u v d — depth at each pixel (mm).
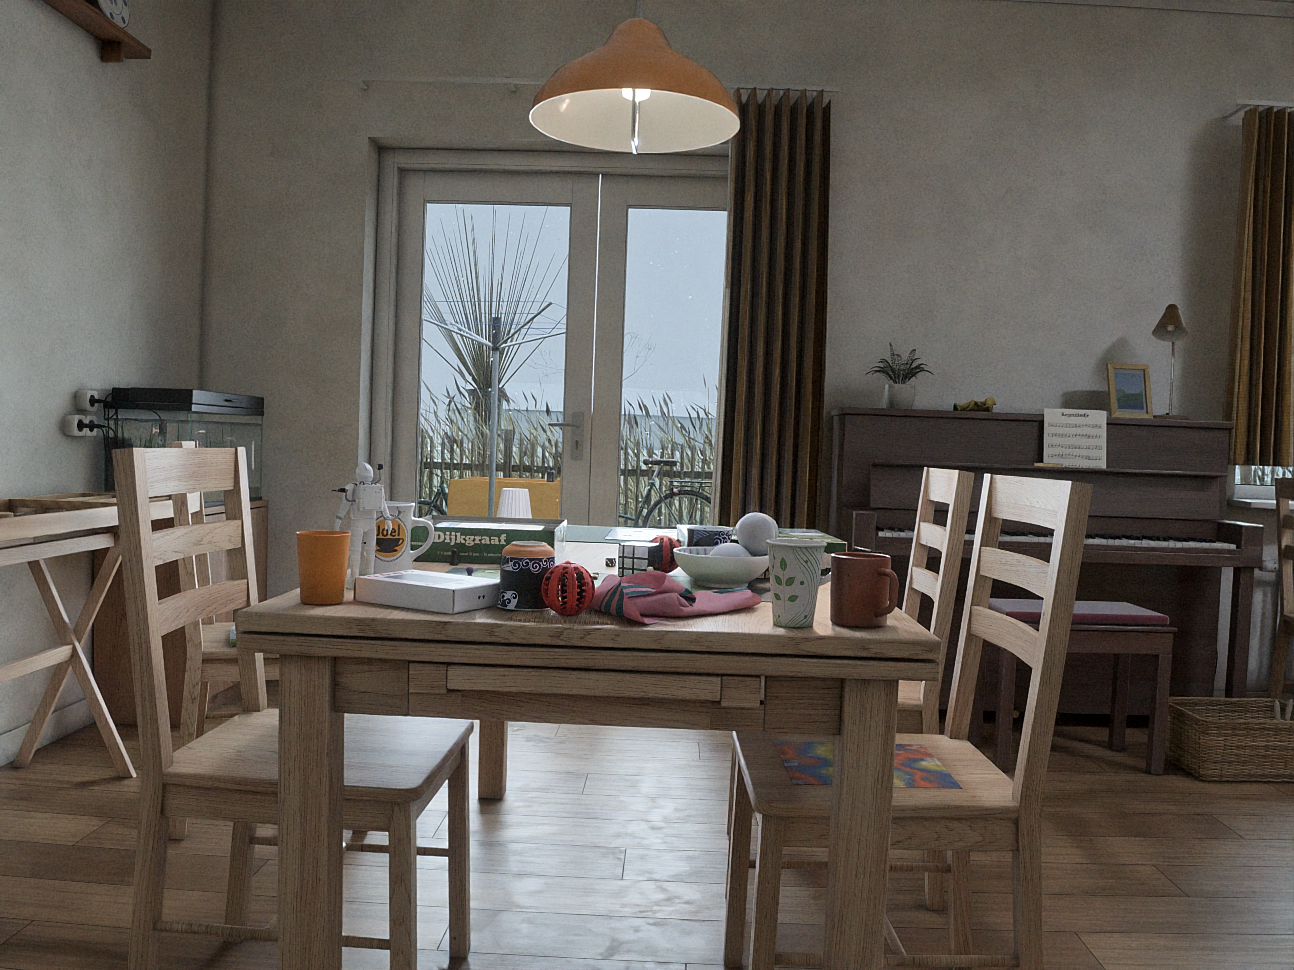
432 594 1400
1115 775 3250
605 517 4355
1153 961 2021
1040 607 3347
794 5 4035
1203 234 4027
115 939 1962
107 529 2859
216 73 4106
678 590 1445
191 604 1761
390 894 1575
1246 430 3813
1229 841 2685
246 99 4107
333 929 1413
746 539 1745
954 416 3745
